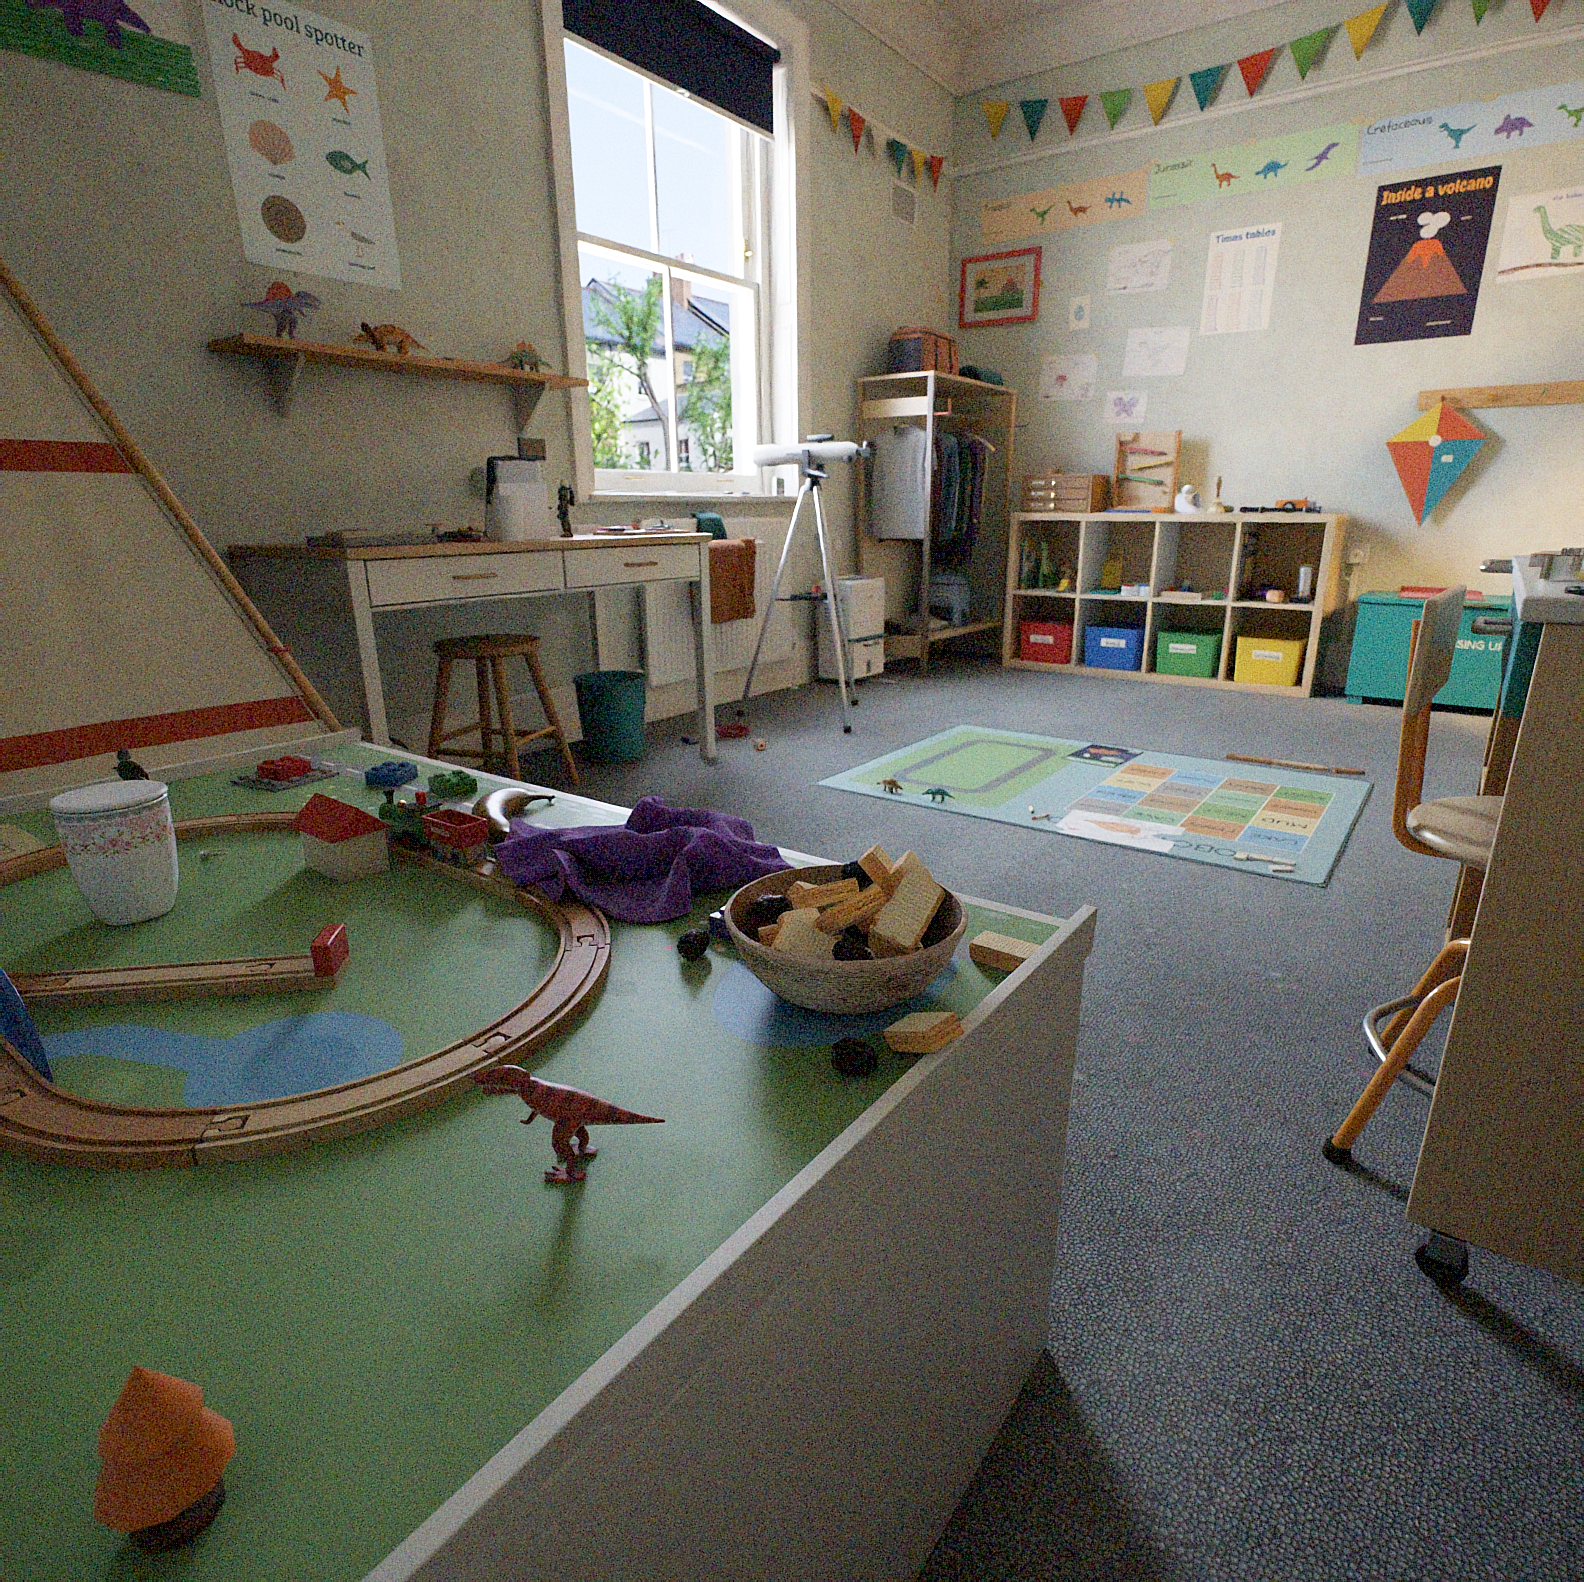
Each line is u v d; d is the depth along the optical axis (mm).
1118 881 2072
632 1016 662
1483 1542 740
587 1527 367
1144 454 4470
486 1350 397
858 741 3330
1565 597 783
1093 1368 896
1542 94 3423
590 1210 478
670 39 3260
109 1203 484
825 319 4133
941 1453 713
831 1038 633
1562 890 840
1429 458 3857
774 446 3485
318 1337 404
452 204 2662
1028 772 2913
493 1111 557
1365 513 4081
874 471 4487
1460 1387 872
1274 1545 740
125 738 1506
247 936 789
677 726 3578
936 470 4358
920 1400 653
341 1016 663
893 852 2257
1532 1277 996
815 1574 558
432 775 1269
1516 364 3660
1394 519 4023
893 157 4334
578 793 2742
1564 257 3501
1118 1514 765
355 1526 328
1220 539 4432
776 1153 520
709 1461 435
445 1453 354
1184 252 4242
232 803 1153
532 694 3185
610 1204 482
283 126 2281
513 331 2892
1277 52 3859
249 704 1641
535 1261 445
